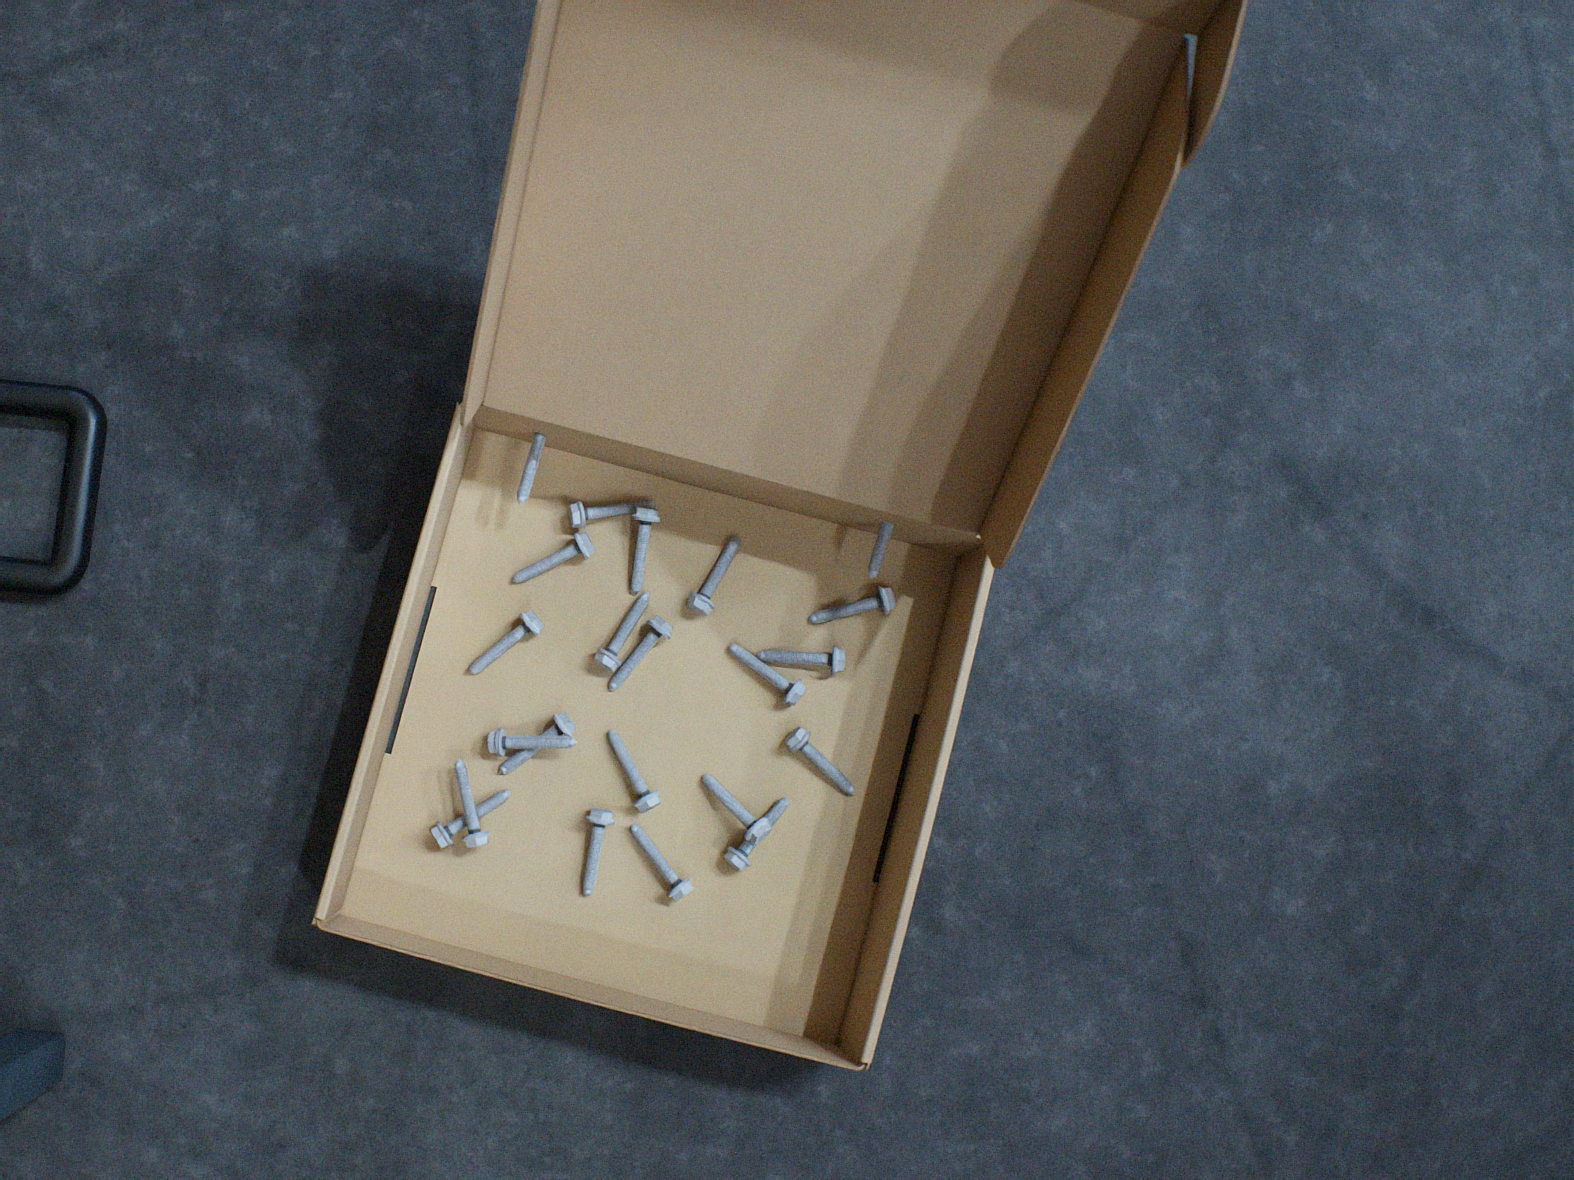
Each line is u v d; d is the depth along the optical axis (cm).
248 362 99.7
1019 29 73.5
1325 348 99.9
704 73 77.7
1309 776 96.4
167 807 96.2
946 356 84.4
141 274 100.5
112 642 97.5
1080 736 96.7
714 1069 94.2
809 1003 94.5
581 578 97.8
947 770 96.5
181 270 100.5
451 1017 94.6
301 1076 94.1
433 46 102.4
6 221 101.0
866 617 97.5
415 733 96.6
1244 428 99.2
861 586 97.7
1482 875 95.5
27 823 96.1
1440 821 96.0
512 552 98.0
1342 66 102.5
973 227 79.8
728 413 89.0
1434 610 97.7
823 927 95.1
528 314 87.6
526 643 97.3
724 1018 93.7
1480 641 97.4
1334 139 101.8
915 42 74.8
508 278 86.5
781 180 80.3
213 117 101.8
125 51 102.5
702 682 97.0
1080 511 98.5
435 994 94.8
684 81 78.2
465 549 98.0
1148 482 98.8
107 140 101.7
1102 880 95.6
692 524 98.2
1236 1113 93.7
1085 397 99.5
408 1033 94.5
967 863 95.8
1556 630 97.5
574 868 95.6
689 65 77.6
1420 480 98.8
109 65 102.3
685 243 83.4
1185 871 95.7
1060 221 78.7
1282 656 97.4
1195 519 98.5
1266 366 99.8
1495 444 99.1
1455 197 101.3
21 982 94.8
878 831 95.8
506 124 101.7
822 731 96.6
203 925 95.3
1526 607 97.7
